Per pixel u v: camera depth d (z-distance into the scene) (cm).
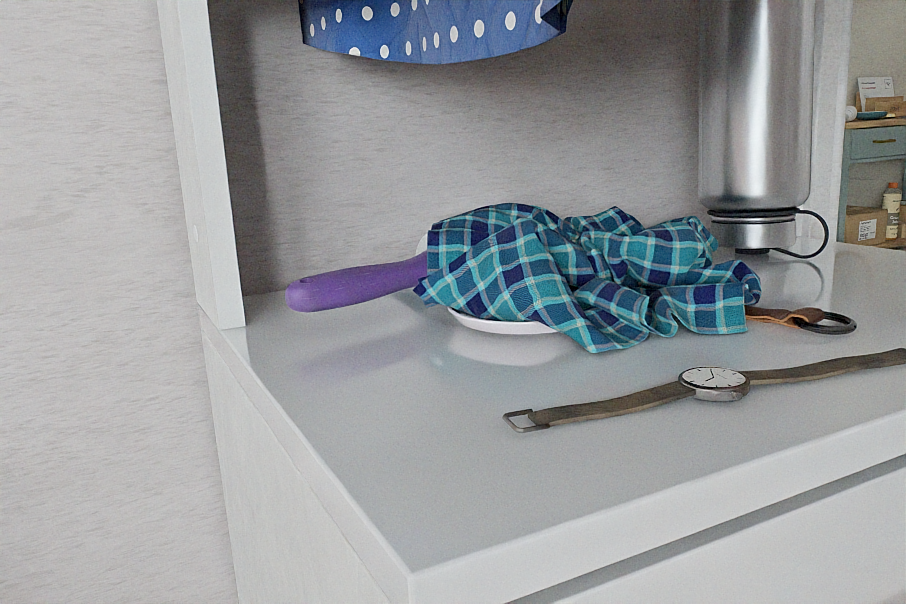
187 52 46.0
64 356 57.2
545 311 42.3
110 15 54.0
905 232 306.3
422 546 23.8
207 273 51.1
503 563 23.8
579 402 34.9
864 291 52.0
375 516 25.8
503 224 55.2
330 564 31.3
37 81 52.8
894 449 32.2
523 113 70.7
